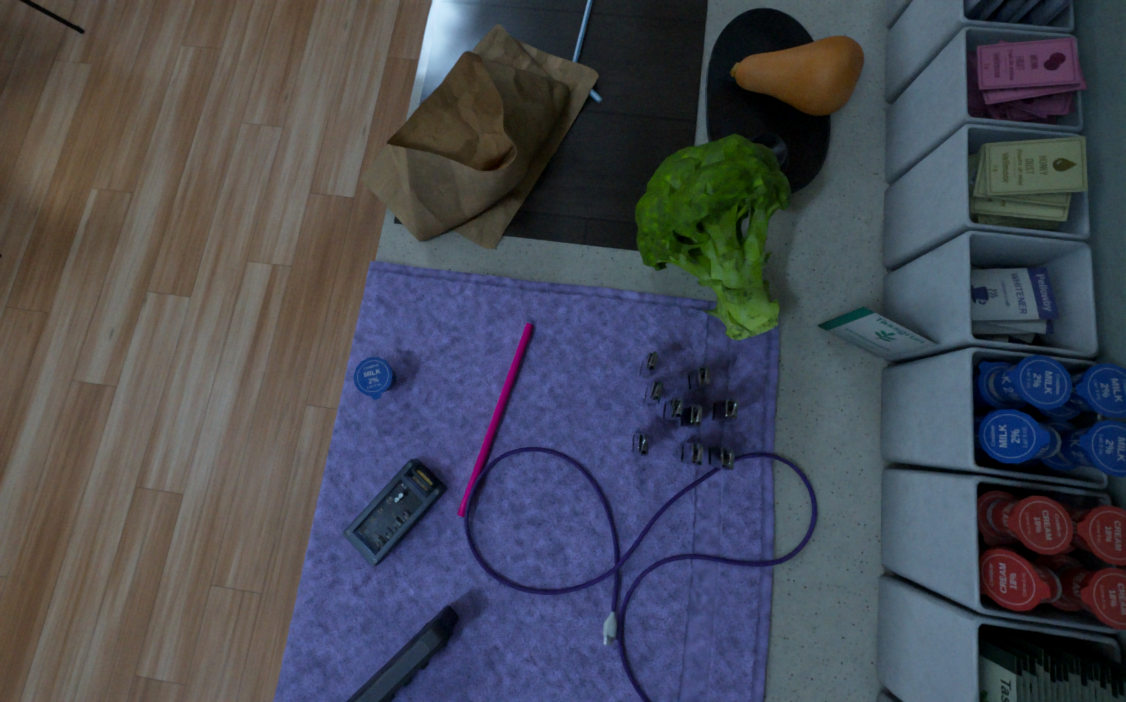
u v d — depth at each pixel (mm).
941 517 343
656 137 488
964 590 316
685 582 405
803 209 468
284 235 1433
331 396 1333
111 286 1424
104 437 1338
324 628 409
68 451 1335
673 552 409
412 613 409
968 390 332
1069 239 352
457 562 415
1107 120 358
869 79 492
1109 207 348
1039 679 283
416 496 416
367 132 1488
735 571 405
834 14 508
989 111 382
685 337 444
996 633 315
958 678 310
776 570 407
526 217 477
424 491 417
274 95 1527
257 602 1238
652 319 449
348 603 412
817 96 435
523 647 400
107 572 1268
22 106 1559
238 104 1526
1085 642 315
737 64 476
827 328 439
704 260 394
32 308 1422
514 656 399
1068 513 312
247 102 1526
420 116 478
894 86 470
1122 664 284
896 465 419
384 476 432
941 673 324
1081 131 376
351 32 1560
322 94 1520
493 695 394
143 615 1244
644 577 407
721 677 390
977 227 354
